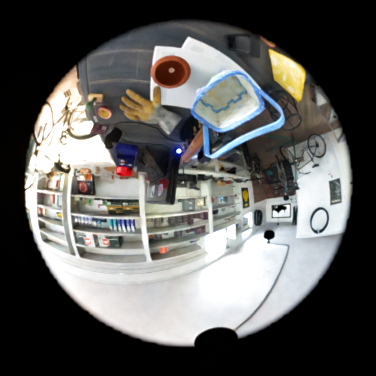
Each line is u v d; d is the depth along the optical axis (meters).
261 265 1.129
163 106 0.264
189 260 1.225
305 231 1.002
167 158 0.569
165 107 0.270
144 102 0.212
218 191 2.262
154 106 0.237
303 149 1.090
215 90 0.201
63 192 0.560
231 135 0.370
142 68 0.104
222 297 0.672
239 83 0.149
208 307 0.515
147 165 0.618
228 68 0.113
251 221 2.882
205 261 1.712
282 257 0.994
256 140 1.704
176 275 1.342
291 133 1.108
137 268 0.870
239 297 0.565
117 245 0.883
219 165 1.739
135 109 0.226
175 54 0.080
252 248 1.945
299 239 1.134
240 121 0.220
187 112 0.305
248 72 0.106
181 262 1.164
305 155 1.188
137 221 1.313
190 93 0.218
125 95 0.175
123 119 0.277
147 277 1.093
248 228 2.173
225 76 0.096
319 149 0.646
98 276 0.602
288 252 1.010
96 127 0.237
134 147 0.473
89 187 0.926
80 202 0.857
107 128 0.274
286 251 1.089
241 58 0.067
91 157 0.955
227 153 0.644
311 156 1.001
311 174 1.059
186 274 1.410
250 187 3.038
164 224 1.515
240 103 0.202
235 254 1.918
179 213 1.493
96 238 0.793
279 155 2.288
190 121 0.342
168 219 1.386
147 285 0.963
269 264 1.032
